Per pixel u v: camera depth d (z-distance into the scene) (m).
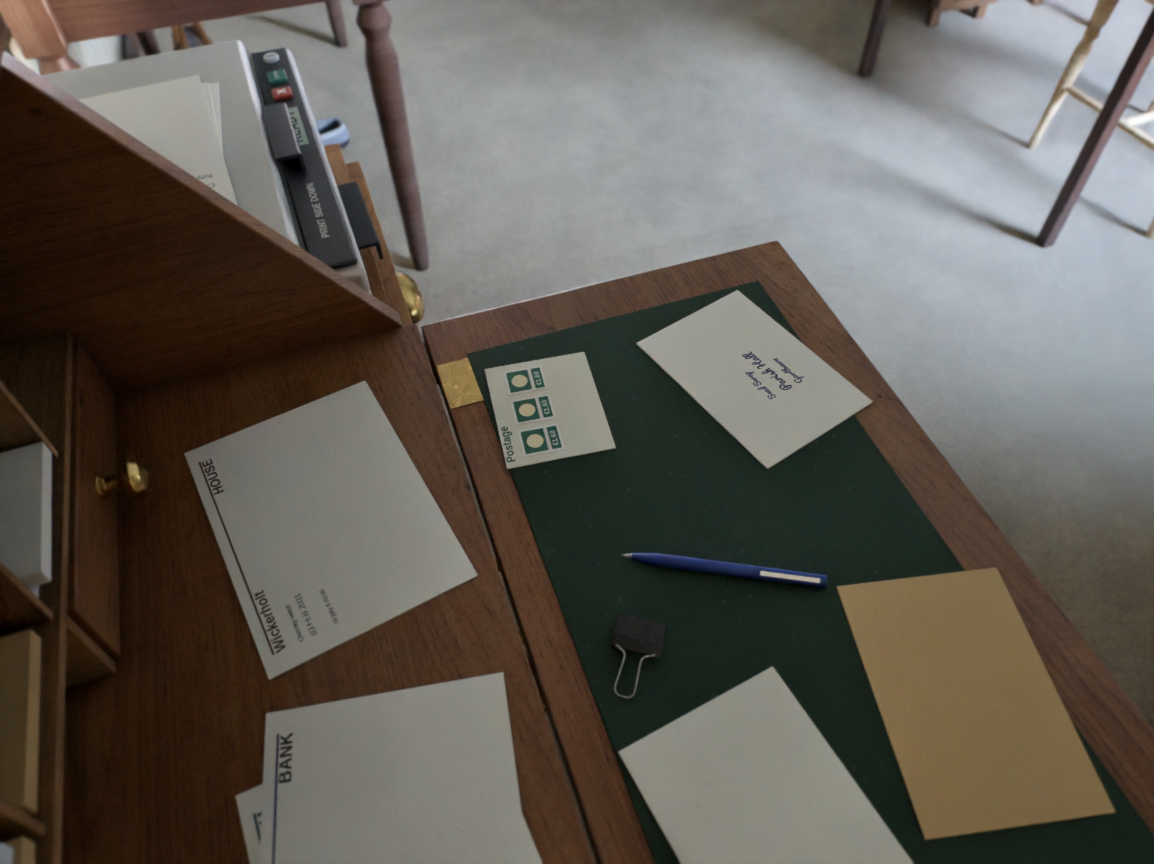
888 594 0.588
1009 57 2.483
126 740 0.530
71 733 0.533
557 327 0.753
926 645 0.564
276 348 0.725
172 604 0.588
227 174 0.828
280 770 0.516
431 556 0.608
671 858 0.487
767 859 0.485
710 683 0.551
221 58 0.971
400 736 0.528
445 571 0.601
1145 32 1.588
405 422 0.686
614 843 0.493
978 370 1.730
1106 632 1.377
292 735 0.529
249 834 0.495
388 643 0.569
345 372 0.720
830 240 1.983
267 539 0.618
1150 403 1.673
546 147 2.221
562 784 0.512
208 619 0.581
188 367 0.709
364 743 0.526
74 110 0.536
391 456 0.663
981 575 0.596
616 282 0.789
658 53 2.511
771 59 2.486
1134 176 2.126
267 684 0.552
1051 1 2.691
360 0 1.442
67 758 0.524
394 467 0.657
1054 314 1.827
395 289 1.004
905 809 0.503
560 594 0.590
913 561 0.605
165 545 0.617
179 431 0.682
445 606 0.585
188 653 0.566
